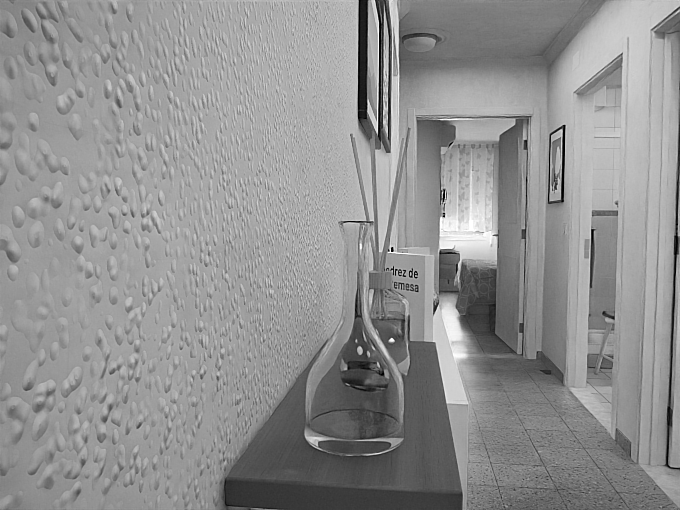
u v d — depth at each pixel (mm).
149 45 250
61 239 189
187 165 294
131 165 236
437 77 4967
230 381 369
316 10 668
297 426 434
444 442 405
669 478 2661
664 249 2744
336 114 850
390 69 2300
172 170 276
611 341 5494
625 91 3037
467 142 9900
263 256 447
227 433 364
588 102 4030
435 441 406
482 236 9936
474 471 2734
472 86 4937
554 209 4600
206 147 321
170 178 274
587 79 3714
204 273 321
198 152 309
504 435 3200
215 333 340
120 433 230
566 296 4164
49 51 181
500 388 4107
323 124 730
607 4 3366
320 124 707
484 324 6676
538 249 4945
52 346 185
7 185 164
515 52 4705
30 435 175
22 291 171
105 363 218
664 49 2702
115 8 221
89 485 207
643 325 2790
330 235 805
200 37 309
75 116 196
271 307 474
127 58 231
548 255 4785
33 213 175
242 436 397
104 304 217
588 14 3680
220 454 351
